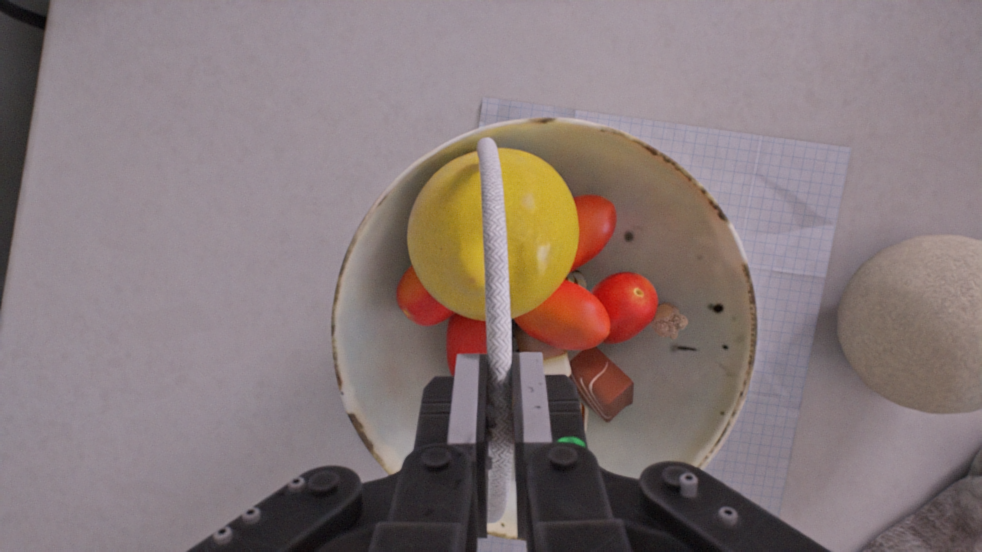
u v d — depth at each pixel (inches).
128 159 13.28
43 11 15.58
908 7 13.13
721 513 4.46
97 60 13.05
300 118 13.23
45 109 13.14
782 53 13.20
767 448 14.13
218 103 13.17
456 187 9.68
